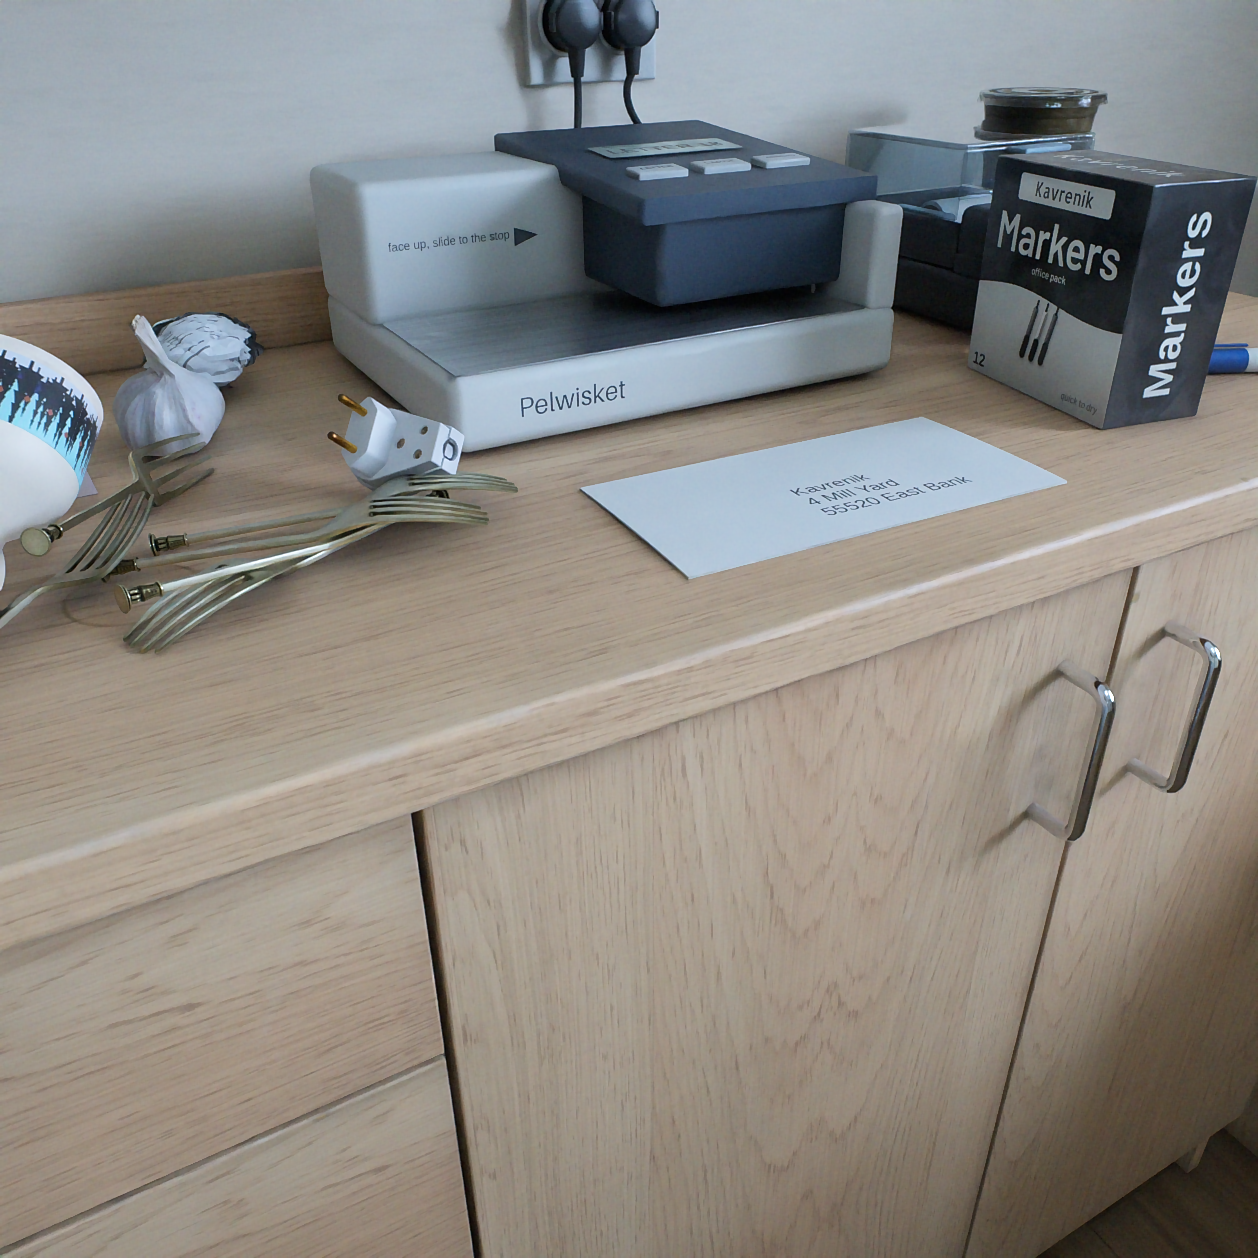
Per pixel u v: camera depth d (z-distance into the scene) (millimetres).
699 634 423
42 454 430
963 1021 699
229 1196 443
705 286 644
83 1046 377
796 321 651
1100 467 566
